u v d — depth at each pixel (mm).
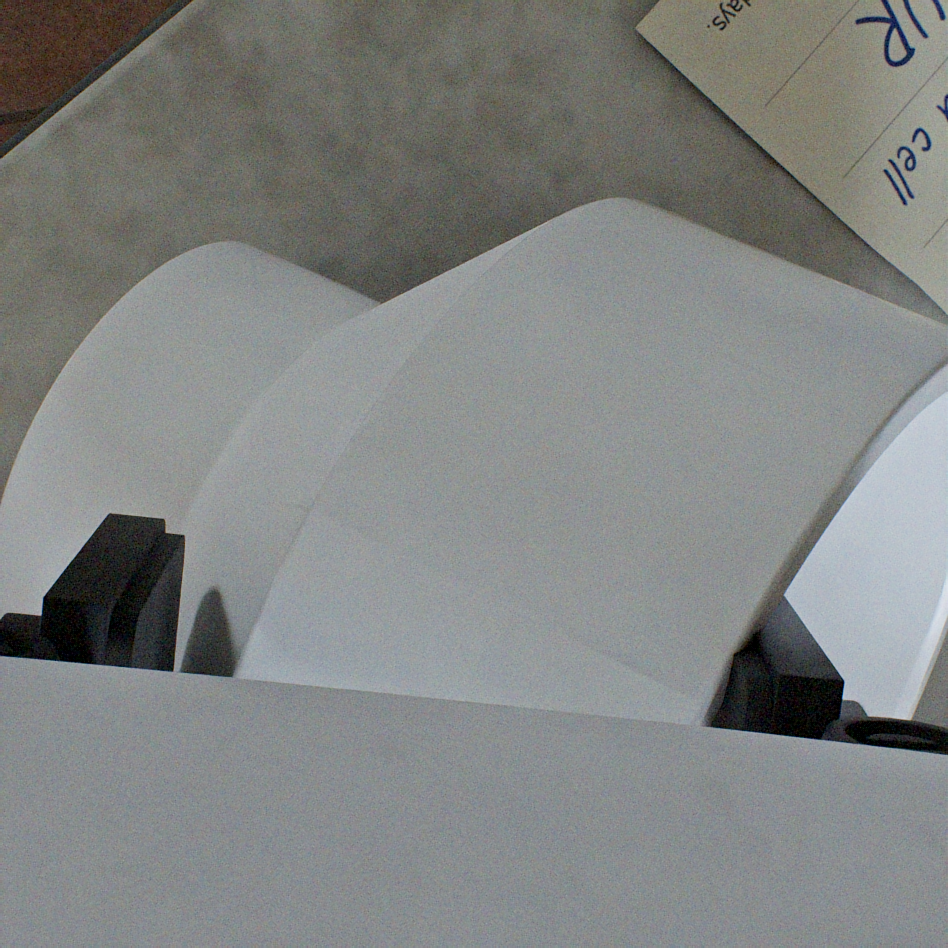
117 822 100
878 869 107
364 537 199
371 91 295
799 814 115
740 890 100
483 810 107
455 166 296
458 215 296
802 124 302
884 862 108
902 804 122
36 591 238
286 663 200
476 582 196
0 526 238
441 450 201
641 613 191
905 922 99
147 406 233
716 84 300
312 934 87
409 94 296
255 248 256
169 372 235
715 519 194
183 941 86
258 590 203
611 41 300
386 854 98
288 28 294
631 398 202
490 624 194
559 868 99
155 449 231
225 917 89
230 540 215
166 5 1180
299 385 225
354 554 199
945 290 303
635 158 299
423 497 199
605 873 99
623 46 300
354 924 89
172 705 126
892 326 216
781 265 226
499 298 210
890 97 304
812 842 110
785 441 198
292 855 97
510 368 205
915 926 98
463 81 297
